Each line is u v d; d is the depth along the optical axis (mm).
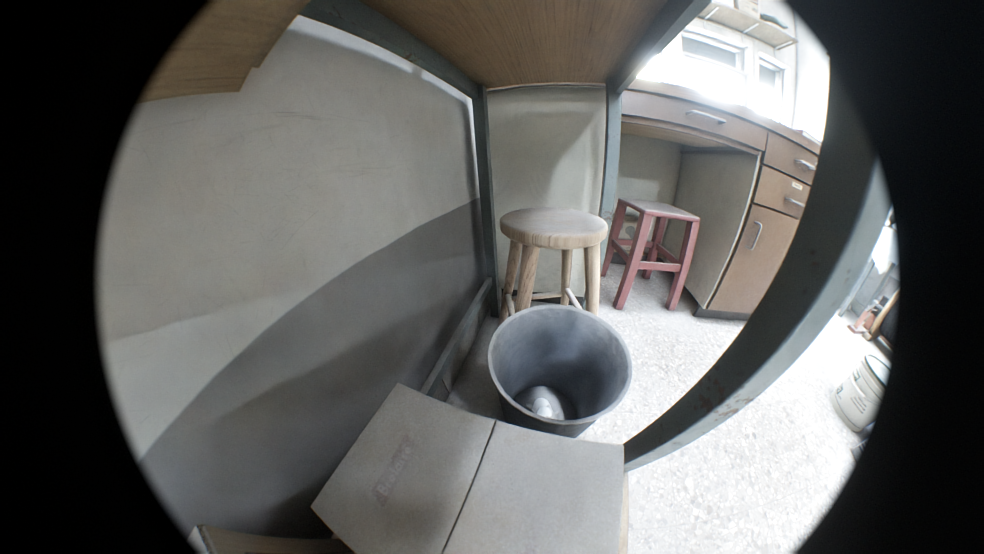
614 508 90
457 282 570
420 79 273
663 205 699
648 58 163
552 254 728
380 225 277
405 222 333
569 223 396
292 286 157
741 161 368
